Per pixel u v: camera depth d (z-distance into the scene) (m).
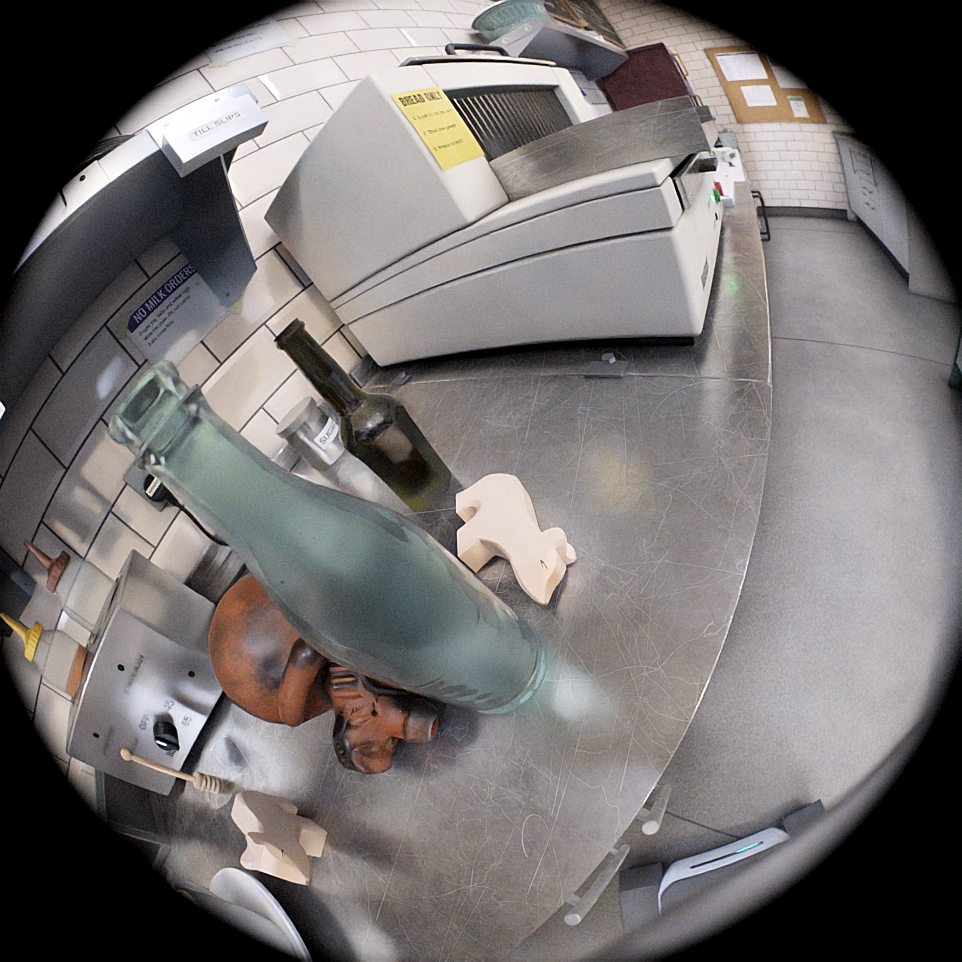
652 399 0.272
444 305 0.416
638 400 0.280
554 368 0.370
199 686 0.264
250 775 0.209
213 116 0.143
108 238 0.201
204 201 0.280
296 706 0.144
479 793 0.148
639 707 0.145
